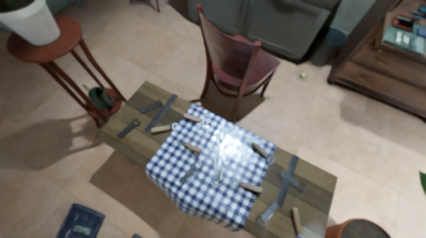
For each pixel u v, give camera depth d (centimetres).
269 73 139.5
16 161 146.5
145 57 200.8
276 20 176.0
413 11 128.7
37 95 174.2
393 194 146.5
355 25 188.1
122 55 200.8
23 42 84.5
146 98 119.1
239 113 174.1
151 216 133.1
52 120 163.4
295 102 182.2
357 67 165.3
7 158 147.3
